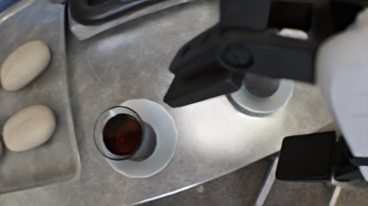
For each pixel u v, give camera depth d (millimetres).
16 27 359
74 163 274
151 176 267
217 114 286
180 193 1089
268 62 52
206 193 1082
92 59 320
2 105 307
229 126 281
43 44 298
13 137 240
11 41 349
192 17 332
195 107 290
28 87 313
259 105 275
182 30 326
